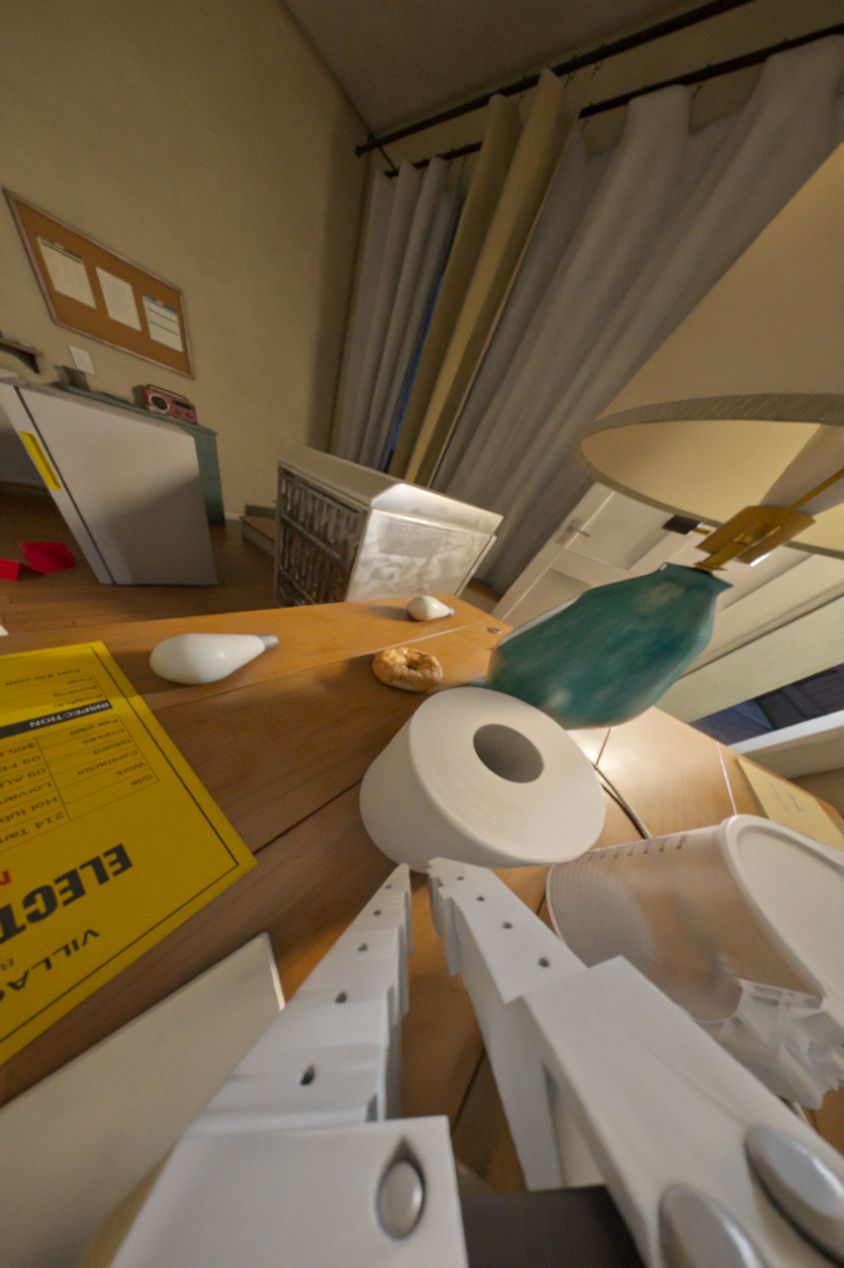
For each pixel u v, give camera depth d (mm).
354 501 754
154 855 142
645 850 147
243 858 151
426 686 305
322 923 140
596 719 214
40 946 111
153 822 152
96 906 123
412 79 1289
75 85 1097
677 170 971
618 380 1225
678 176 980
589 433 141
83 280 1386
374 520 739
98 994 106
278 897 143
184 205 1398
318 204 1624
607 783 277
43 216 1231
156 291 1525
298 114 1395
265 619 346
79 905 122
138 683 221
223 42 1187
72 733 177
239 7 1158
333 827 177
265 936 125
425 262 1529
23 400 812
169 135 1260
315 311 1939
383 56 1249
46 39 1023
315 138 1468
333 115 1450
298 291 1826
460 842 109
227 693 238
